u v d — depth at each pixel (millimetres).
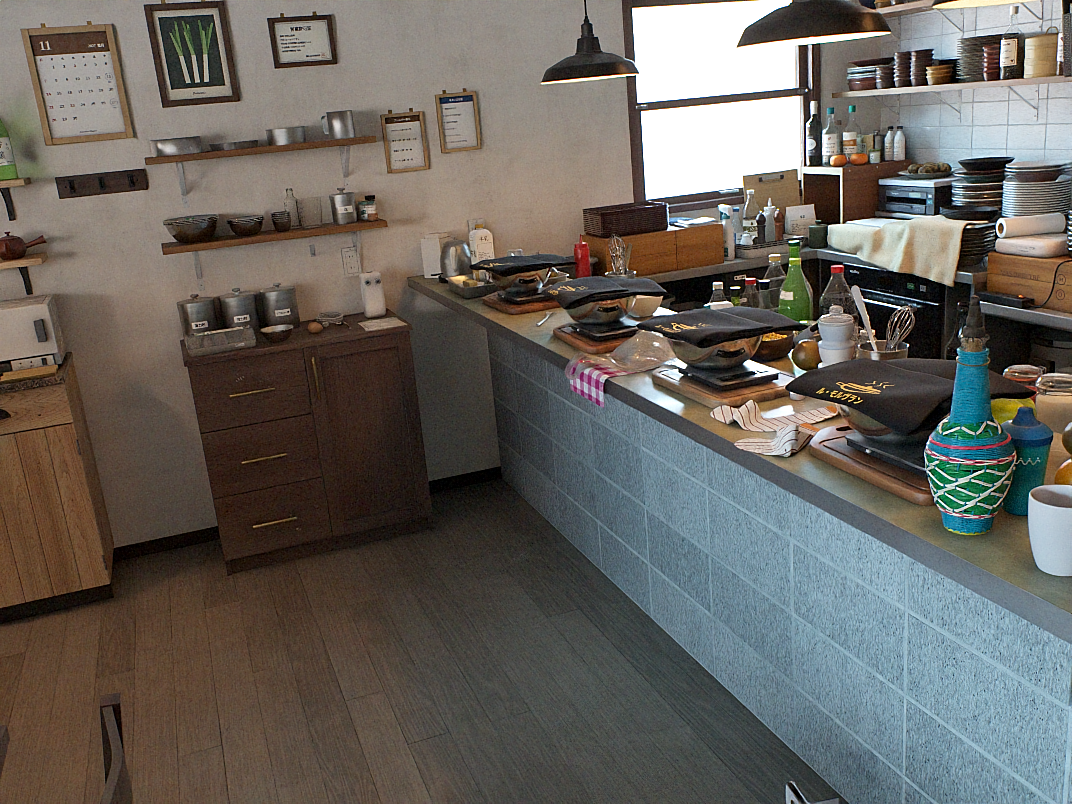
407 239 4263
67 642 3499
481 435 4596
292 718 2921
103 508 3981
